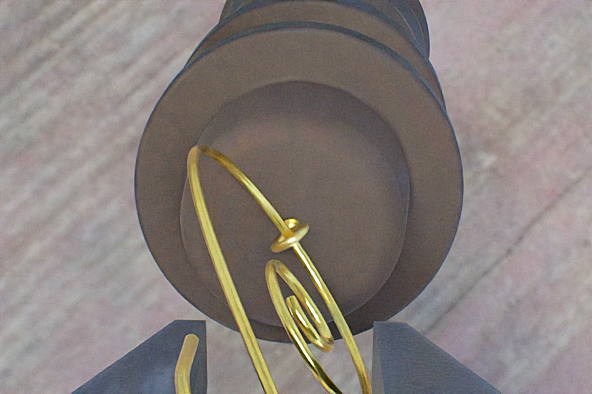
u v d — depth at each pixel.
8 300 0.307
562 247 0.321
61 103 0.320
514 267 0.319
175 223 0.167
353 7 0.184
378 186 0.151
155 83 0.323
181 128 0.164
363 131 0.153
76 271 0.310
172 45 0.326
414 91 0.162
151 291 0.311
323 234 0.153
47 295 0.308
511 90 0.330
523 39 0.333
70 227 0.313
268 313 0.155
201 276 0.155
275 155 0.151
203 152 0.136
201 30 0.327
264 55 0.162
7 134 0.317
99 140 0.319
